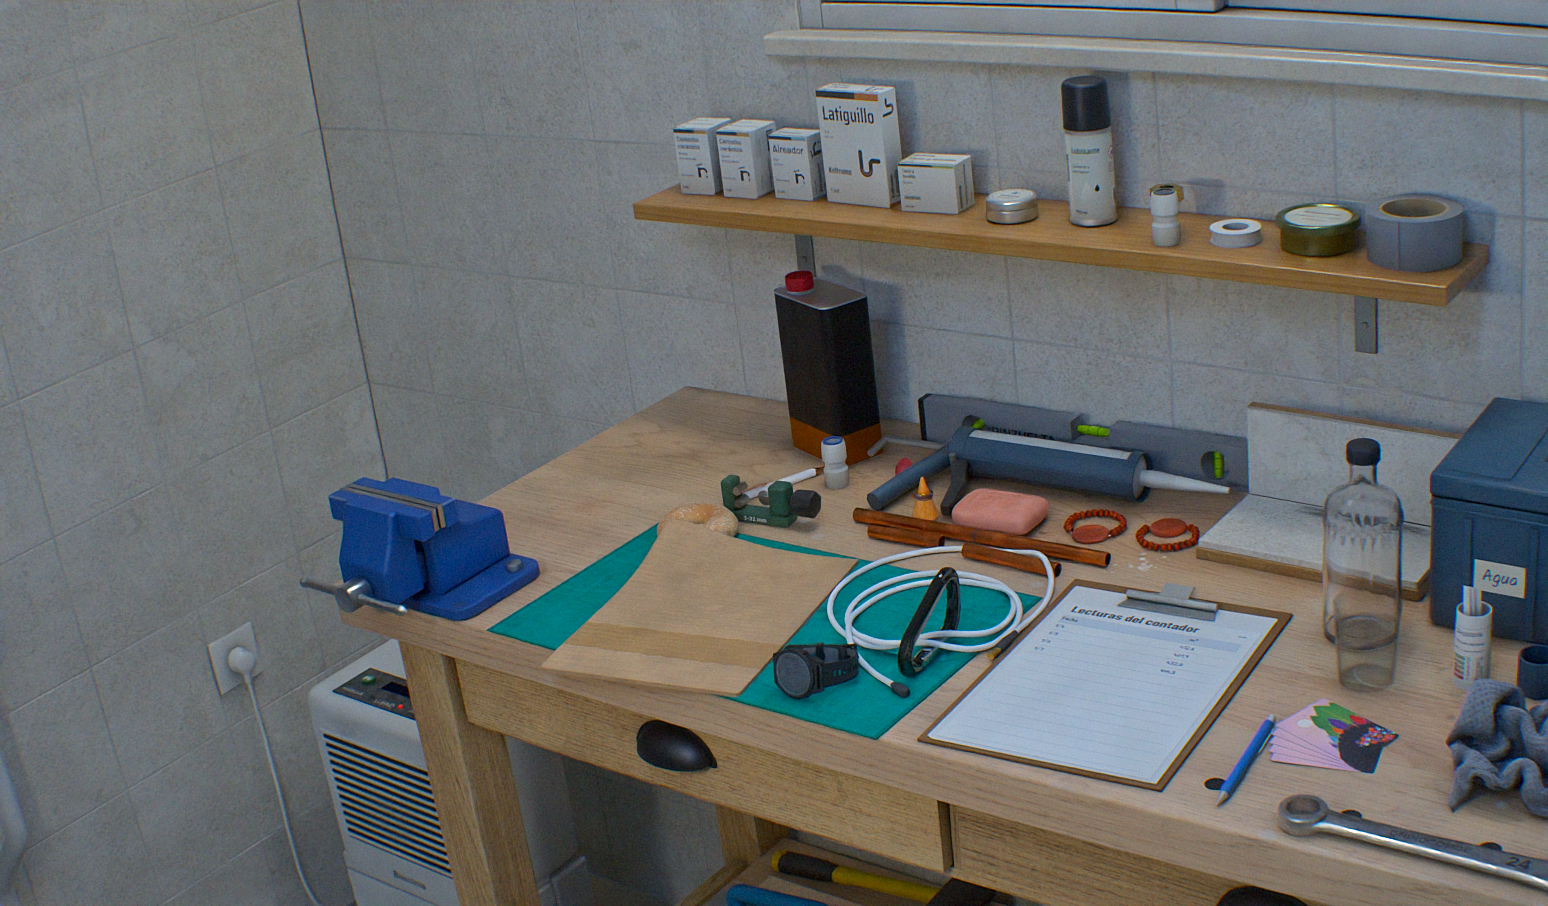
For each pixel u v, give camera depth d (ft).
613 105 8.084
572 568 6.869
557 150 8.380
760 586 6.521
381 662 9.202
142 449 8.749
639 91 7.967
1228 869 4.970
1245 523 6.389
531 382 9.043
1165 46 6.391
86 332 8.406
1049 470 6.890
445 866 8.823
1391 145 6.075
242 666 9.252
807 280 7.332
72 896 8.721
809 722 5.728
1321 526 6.294
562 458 7.825
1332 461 6.338
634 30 7.858
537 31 8.187
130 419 8.671
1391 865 4.665
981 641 6.015
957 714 5.613
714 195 7.543
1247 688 5.553
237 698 9.401
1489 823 4.754
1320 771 5.102
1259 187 6.435
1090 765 5.270
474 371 9.264
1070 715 5.525
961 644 6.014
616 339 8.594
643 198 8.180
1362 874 4.709
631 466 7.661
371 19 8.794
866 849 6.131
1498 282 6.017
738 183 7.439
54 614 8.470
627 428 8.039
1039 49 6.623
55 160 8.131
